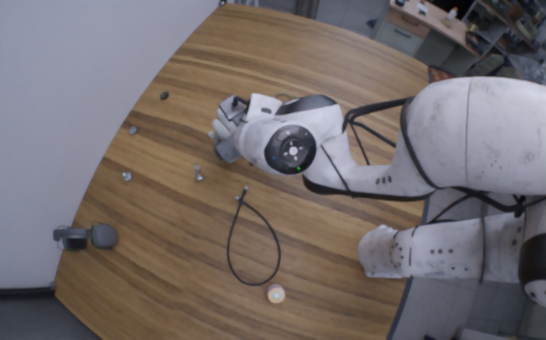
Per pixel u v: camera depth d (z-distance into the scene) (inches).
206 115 33.76
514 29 47.84
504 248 7.21
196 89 35.51
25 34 11.23
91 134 27.39
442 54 70.76
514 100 3.80
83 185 28.53
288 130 11.18
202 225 28.28
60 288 23.50
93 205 28.57
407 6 51.85
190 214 28.71
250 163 17.48
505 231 7.55
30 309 31.34
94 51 21.89
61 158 22.89
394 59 39.52
